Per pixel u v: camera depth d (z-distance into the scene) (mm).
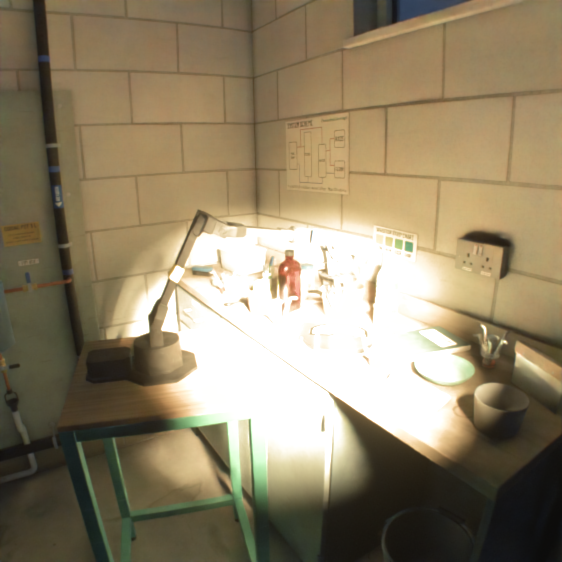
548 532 966
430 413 845
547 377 835
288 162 1865
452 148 1150
